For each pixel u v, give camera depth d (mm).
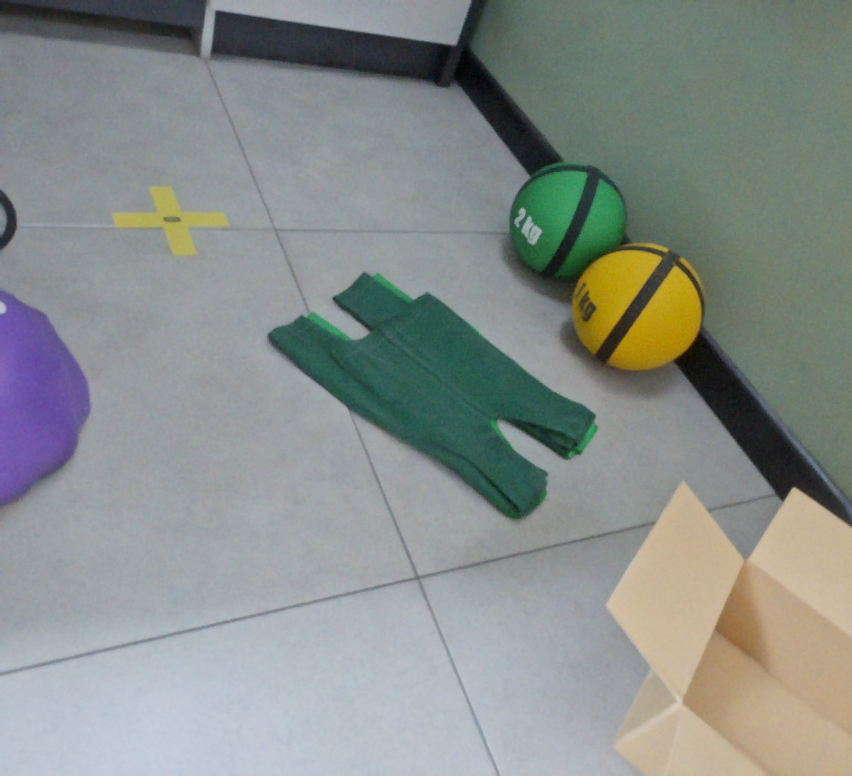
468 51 1654
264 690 657
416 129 1480
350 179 1279
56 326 866
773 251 1033
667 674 643
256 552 746
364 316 1029
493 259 1242
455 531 837
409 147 1420
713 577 735
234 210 1120
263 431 852
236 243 1068
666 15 1163
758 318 1063
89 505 727
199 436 821
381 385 935
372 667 701
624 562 880
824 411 986
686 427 1090
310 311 1017
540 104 1457
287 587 730
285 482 813
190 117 1260
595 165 1334
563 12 1375
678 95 1156
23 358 661
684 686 648
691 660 667
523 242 1176
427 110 1554
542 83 1446
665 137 1186
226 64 1427
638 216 1252
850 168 928
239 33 1429
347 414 908
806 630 773
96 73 1266
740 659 826
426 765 655
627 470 990
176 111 1260
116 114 1200
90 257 960
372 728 663
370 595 751
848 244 938
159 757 597
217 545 738
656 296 1000
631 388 1114
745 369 1090
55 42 1294
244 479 800
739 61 1055
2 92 1147
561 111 1403
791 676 812
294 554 757
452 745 674
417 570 788
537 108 1466
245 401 874
